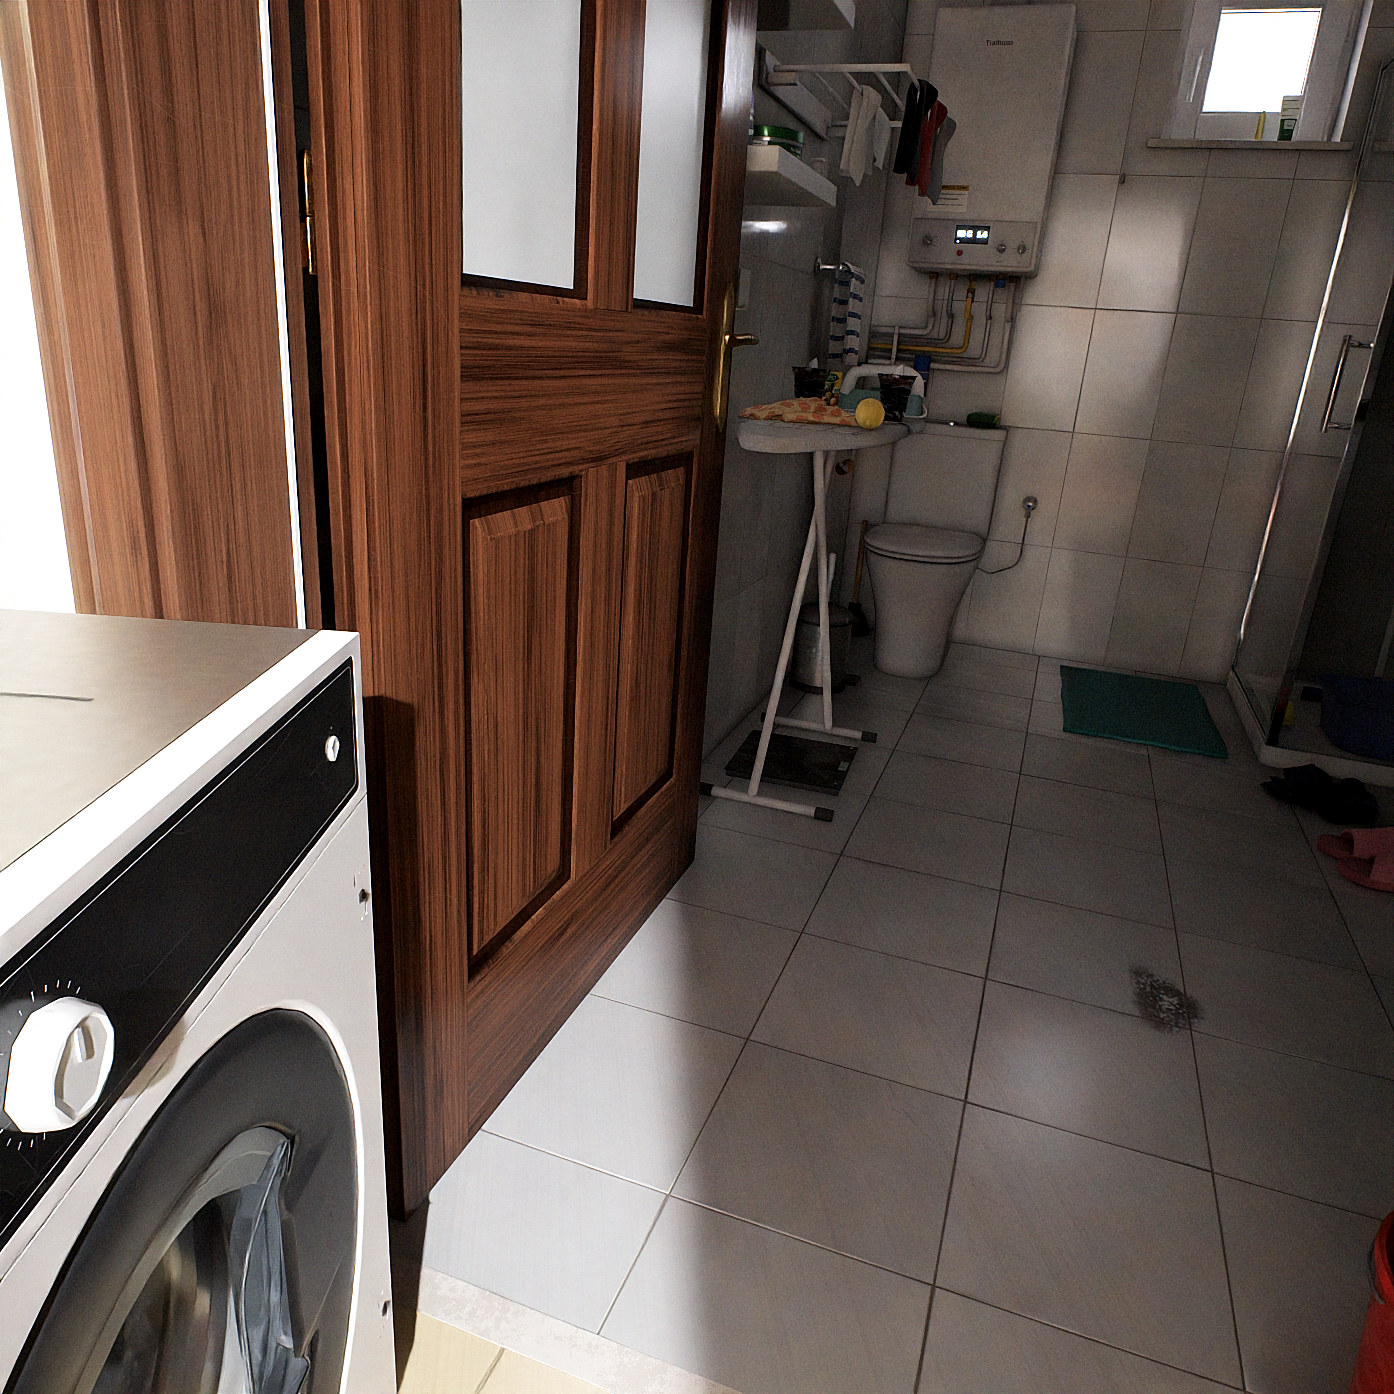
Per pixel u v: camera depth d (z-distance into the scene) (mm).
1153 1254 1241
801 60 2353
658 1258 1190
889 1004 1685
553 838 1411
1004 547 3676
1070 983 1778
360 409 892
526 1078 1461
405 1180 1184
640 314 1374
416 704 1033
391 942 1071
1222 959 1882
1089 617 3647
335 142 826
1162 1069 1574
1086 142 3222
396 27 829
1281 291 3161
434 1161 1244
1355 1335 1151
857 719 2972
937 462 3495
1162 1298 1183
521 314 1090
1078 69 3172
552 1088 1445
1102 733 2970
